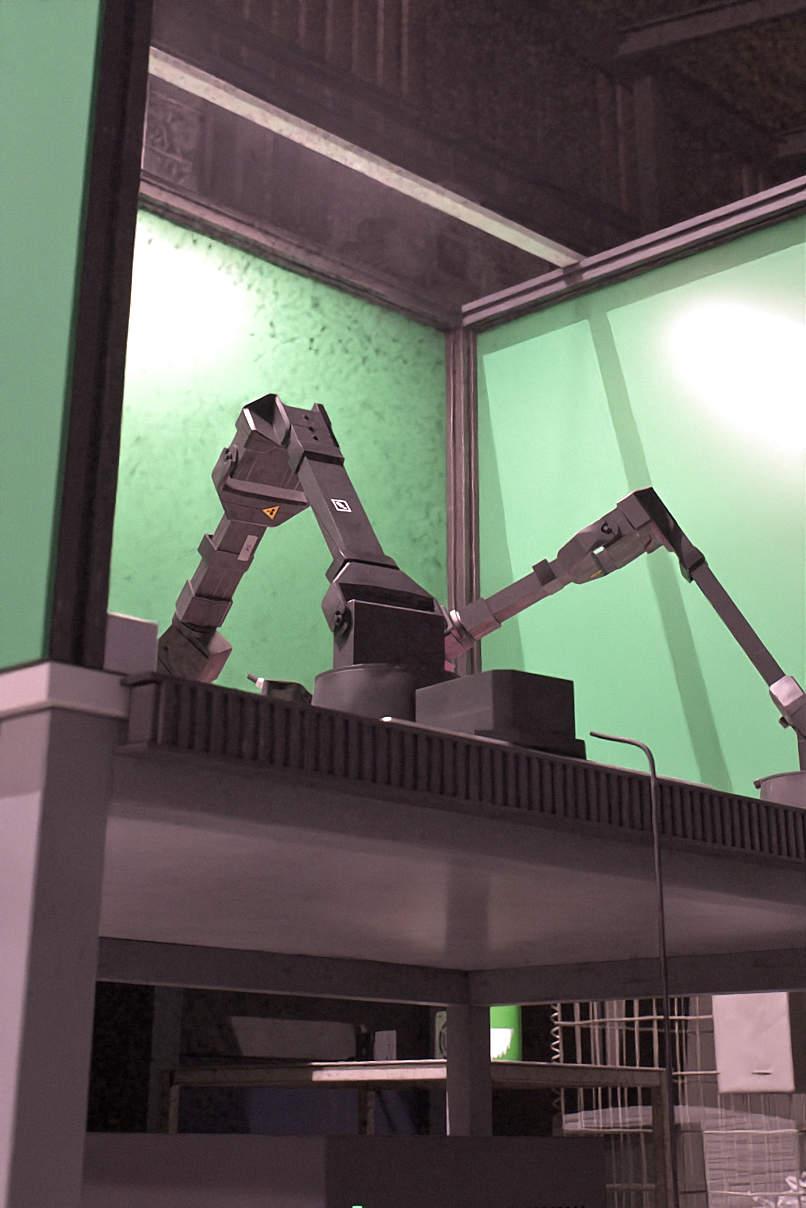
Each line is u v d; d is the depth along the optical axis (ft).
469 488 10.275
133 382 8.895
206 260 9.494
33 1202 3.152
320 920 6.966
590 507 9.673
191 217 9.377
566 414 10.001
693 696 8.843
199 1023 12.773
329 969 8.421
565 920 6.897
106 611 3.597
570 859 4.389
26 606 3.541
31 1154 3.176
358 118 24.930
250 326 9.577
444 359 10.620
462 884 5.927
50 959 3.316
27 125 4.139
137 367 8.942
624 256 9.924
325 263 9.942
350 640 4.943
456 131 25.825
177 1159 4.952
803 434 8.868
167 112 18.436
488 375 10.521
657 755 8.883
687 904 6.389
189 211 9.328
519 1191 5.016
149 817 3.687
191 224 9.449
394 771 3.882
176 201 9.284
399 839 4.014
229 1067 10.813
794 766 8.337
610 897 6.219
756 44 29.676
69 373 3.709
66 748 3.475
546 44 28.728
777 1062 10.468
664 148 28.888
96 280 3.834
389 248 20.254
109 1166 5.131
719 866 4.791
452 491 10.249
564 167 28.071
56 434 3.656
